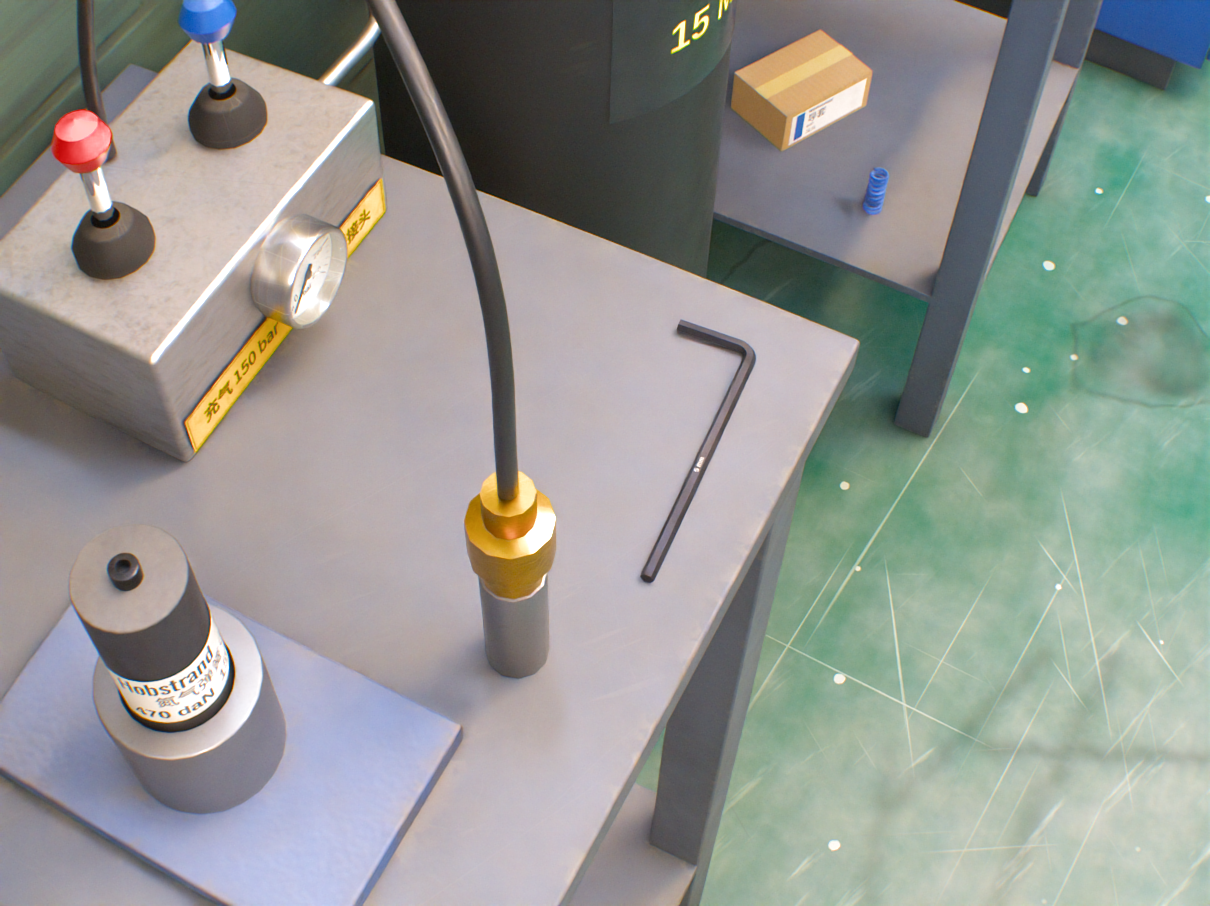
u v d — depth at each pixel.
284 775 0.541
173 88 0.652
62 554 0.602
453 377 0.655
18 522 0.609
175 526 0.611
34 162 0.723
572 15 0.783
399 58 0.395
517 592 0.525
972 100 1.611
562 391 0.652
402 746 0.549
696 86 0.876
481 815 0.548
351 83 1.037
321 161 0.629
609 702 0.574
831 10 1.686
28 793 0.545
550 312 0.675
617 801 0.555
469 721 0.568
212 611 0.520
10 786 0.546
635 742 0.565
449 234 0.699
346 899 0.516
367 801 0.537
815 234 1.496
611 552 0.610
